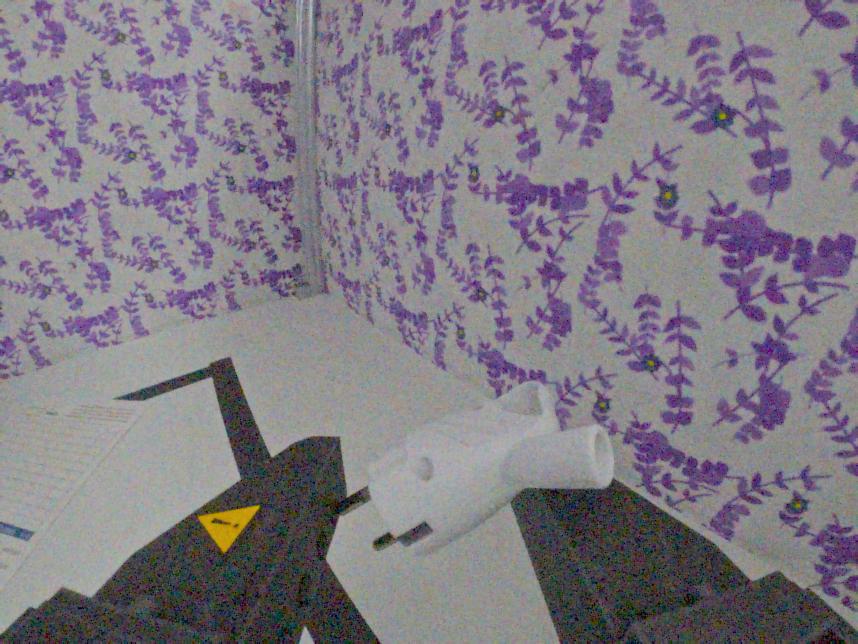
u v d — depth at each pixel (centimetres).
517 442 7.5
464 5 21.7
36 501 15.2
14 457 17.7
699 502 19.9
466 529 7.7
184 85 32.9
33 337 29.0
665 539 5.3
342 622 14.5
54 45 18.9
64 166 26.0
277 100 43.5
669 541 5.2
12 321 26.2
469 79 24.5
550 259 25.0
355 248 48.3
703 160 14.6
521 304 28.5
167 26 27.4
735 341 16.1
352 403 33.2
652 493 23.0
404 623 14.9
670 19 12.6
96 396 28.2
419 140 31.5
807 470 13.5
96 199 30.7
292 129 47.5
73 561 12.9
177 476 21.6
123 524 16.6
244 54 36.5
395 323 45.7
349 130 40.6
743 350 15.9
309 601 6.0
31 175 23.2
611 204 19.9
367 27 31.3
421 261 37.3
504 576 17.8
